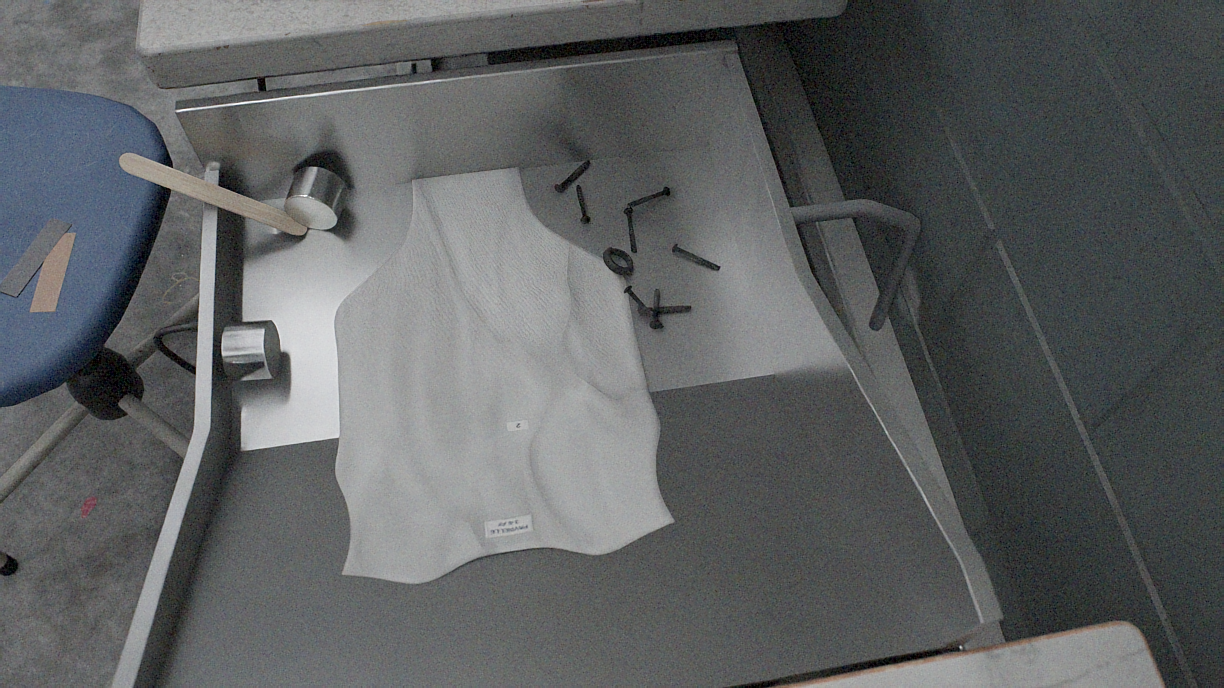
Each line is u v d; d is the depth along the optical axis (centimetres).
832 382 61.6
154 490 131.5
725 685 48.2
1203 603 62.2
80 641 121.2
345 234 80.3
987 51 79.5
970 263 87.8
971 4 80.9
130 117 99.5
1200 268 58.6
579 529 59.8
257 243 79.6
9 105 99.8
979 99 82.0
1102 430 71.4
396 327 75.9
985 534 92.6
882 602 52.4
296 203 77.6
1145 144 62.0
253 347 69.9
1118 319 67.4
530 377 74.0
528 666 50.2
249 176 79.0
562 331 76.1
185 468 62.8
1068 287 72.9
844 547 56.6
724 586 54.5
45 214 93.1
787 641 50.5
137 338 143.2
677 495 62.2
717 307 77.6
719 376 74.5
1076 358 73.1
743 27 132.4
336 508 63.5
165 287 147.8
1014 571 87.8
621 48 82.4
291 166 78.8
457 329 76.0
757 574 55.1
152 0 70.9
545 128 80.3
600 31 74.1
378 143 78.3
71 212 93.2
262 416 71.9
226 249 76.7
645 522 59.9
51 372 85.9
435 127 77.9
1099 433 71.9
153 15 70.2
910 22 92.5
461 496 63.6
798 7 75.4
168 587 54.6
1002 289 82.5
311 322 76.0
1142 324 64.8
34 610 123.0
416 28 70.8
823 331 61.9
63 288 88.8
